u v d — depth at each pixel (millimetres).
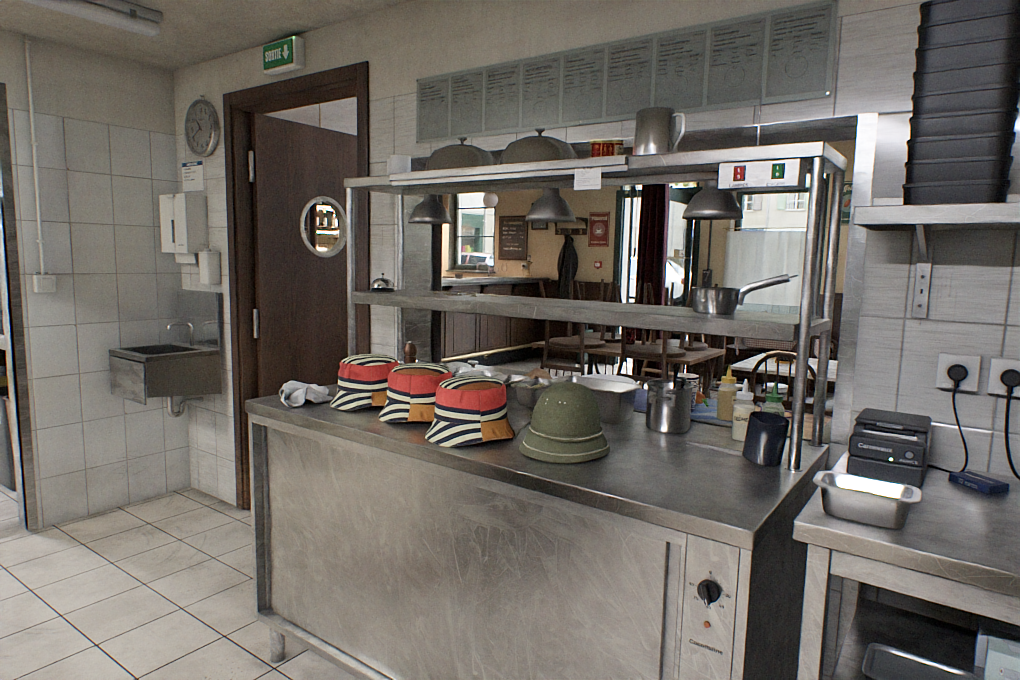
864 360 1668
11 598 2544
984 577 1042
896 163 1588
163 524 3258
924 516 1240
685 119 1884
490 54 2267
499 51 2244
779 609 1410
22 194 2999
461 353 7712
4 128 2921
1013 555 1080
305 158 3523
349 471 1863
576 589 1411
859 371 1677
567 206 1943
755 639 1253
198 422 3672
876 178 1616
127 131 3336
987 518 1237
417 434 1728
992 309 1503
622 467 1492
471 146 2104
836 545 1168
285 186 3434
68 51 3094
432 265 2808
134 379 3181
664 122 1710
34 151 3006
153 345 3482
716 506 1267
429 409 1825
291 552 2069
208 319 3429
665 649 1313
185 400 3480
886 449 1409
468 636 1614
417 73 2473
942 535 1154
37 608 2478
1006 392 1466
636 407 2082
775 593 1362
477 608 1587
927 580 1120
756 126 1787
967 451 1479
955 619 1601
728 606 1204
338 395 2005
